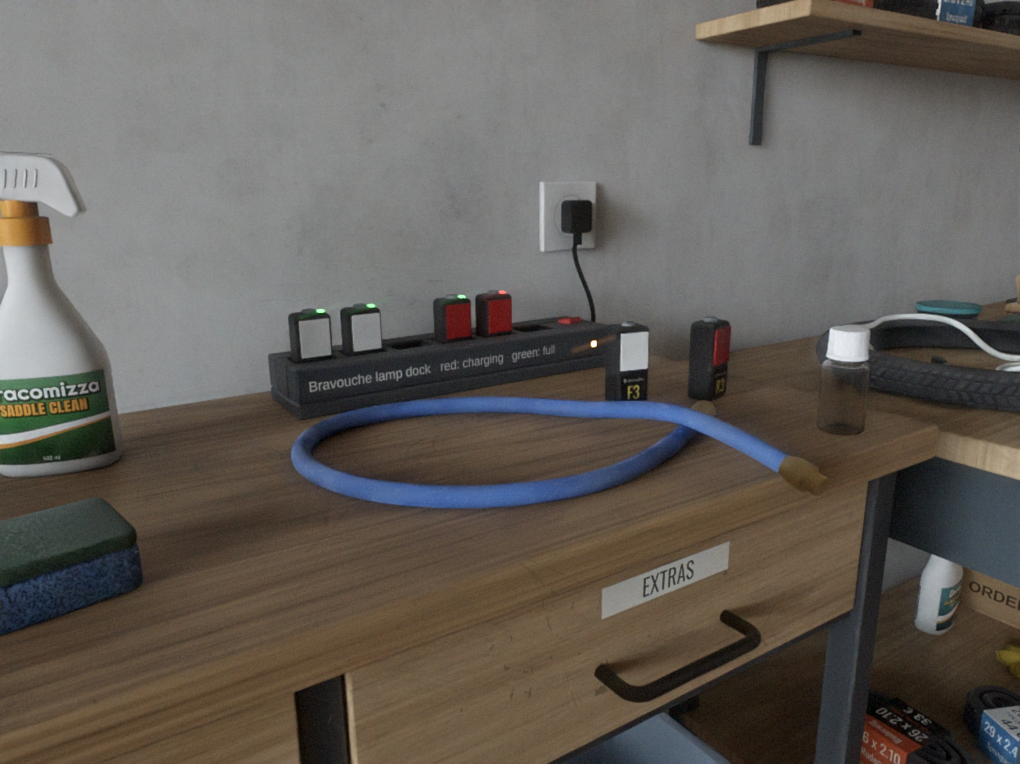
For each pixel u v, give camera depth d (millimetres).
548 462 557
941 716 1187
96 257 676
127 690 310
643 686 479
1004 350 1095
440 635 390
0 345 518
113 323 694
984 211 1493
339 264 799
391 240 825
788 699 1231
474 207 873
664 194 1027
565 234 939
